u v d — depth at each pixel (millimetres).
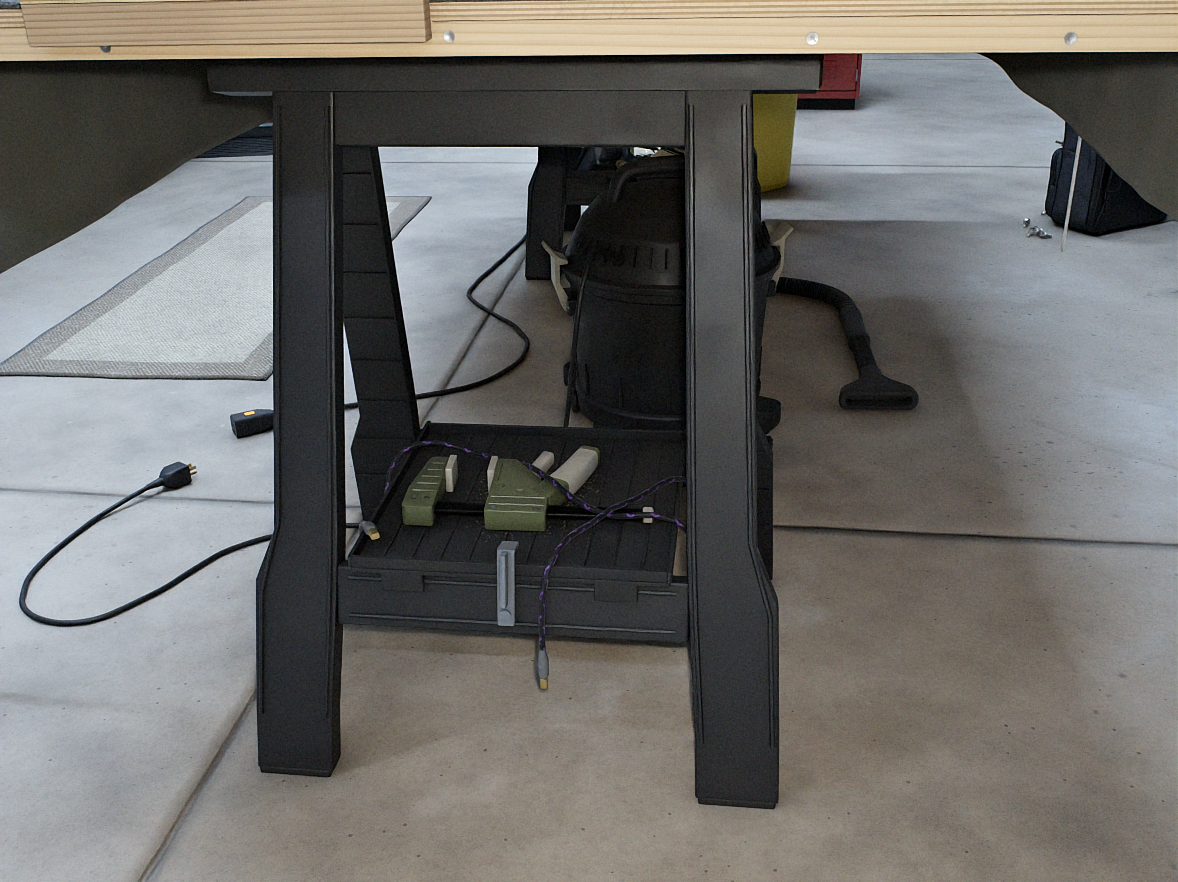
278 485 1195
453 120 1102
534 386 2216
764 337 2419
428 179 3757
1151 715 1322
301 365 1168
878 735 1303
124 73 1482
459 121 1101
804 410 2089
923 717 1329
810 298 2632
